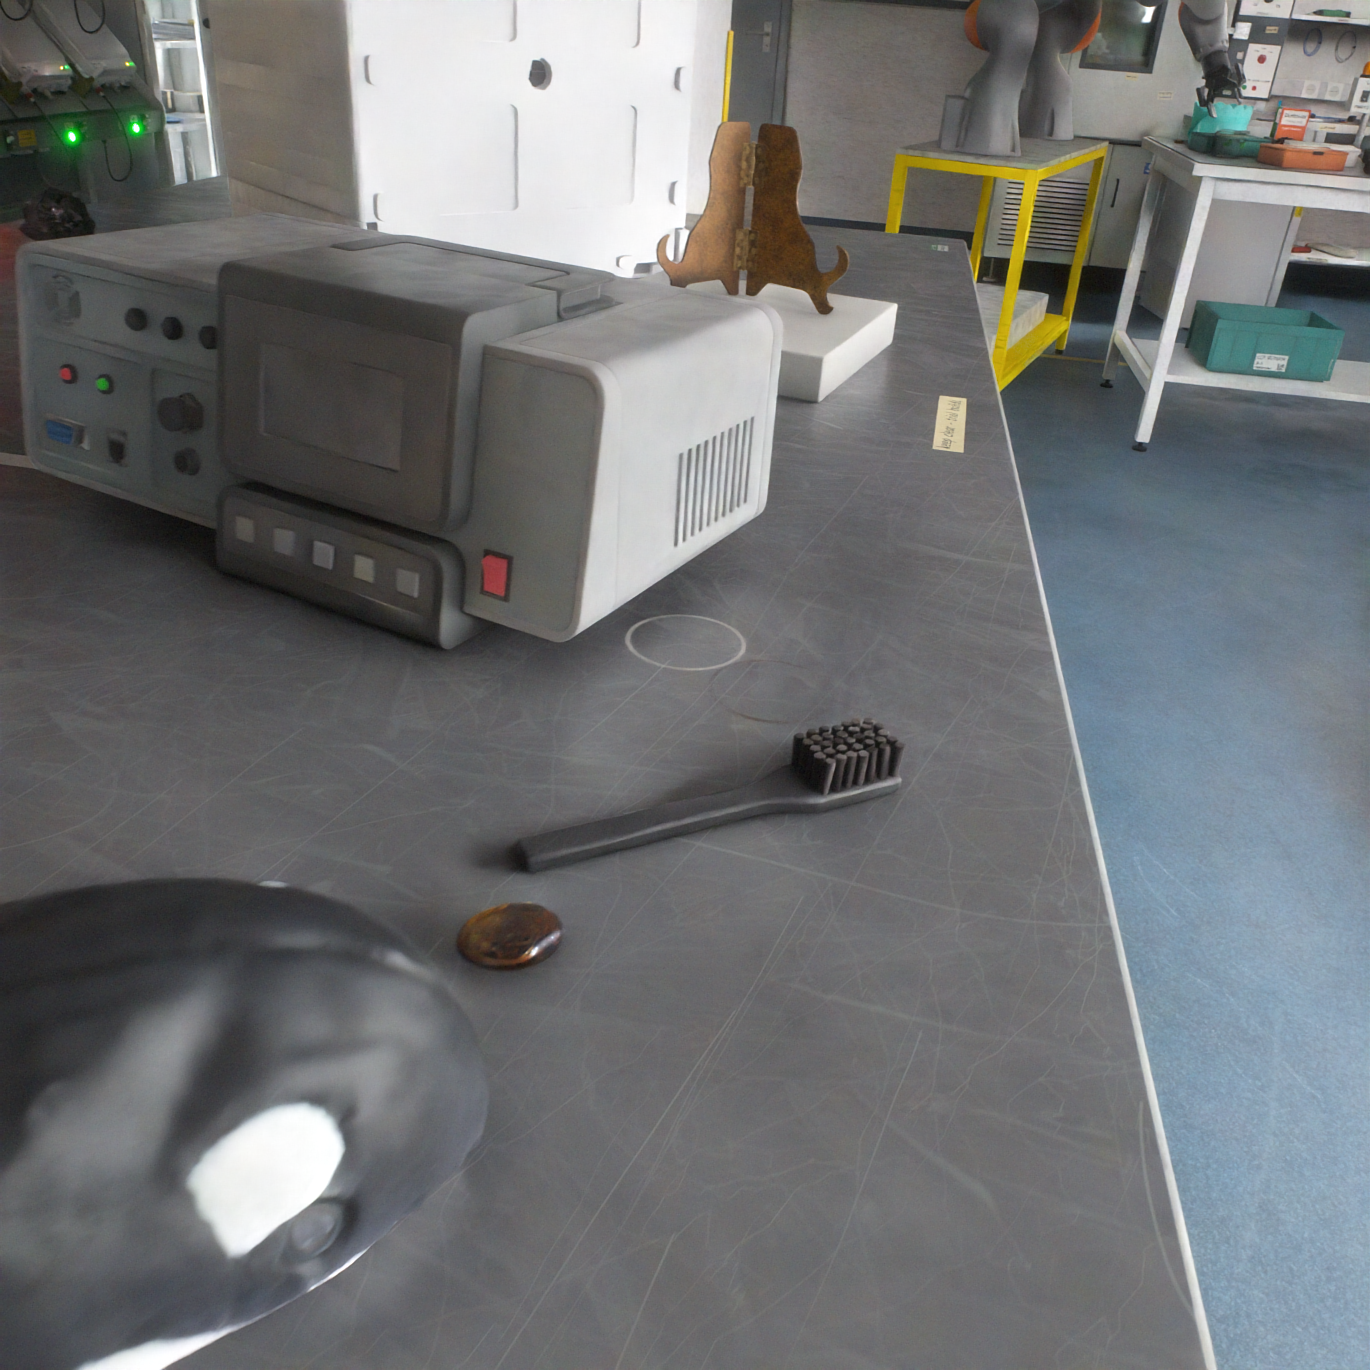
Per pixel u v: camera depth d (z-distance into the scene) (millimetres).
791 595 694
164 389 668
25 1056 256
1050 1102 379
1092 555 3065
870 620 672
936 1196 345
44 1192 248
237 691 560
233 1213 272
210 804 483
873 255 1704
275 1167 275
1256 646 2666
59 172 4617
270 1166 275
